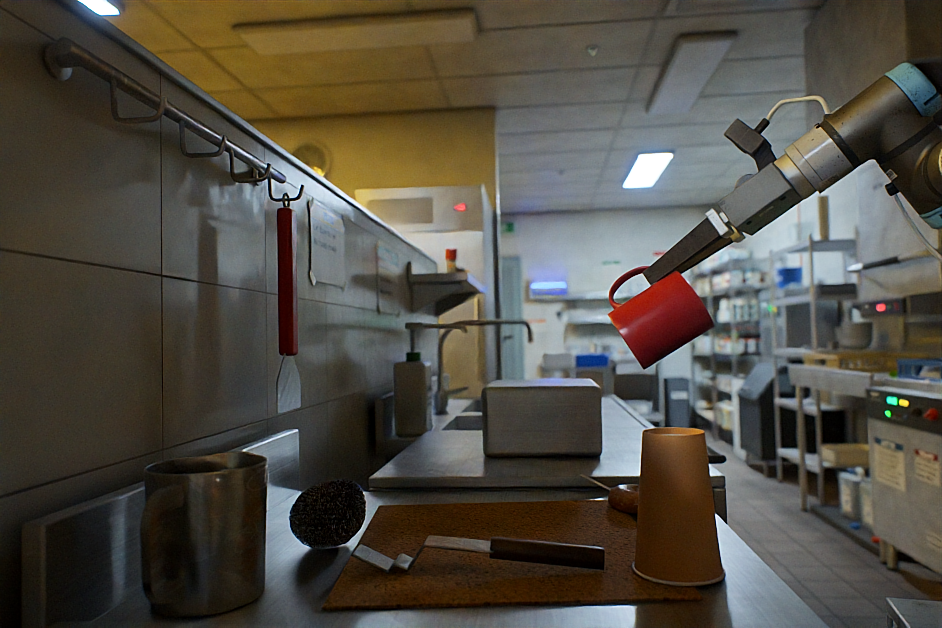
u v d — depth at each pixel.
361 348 1.654
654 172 6.505
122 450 0.710
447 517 0.909
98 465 0.671
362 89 4.297
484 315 3.847
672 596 0.615
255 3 3.184
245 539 0.624
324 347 1.374
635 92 4.466
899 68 0.691
